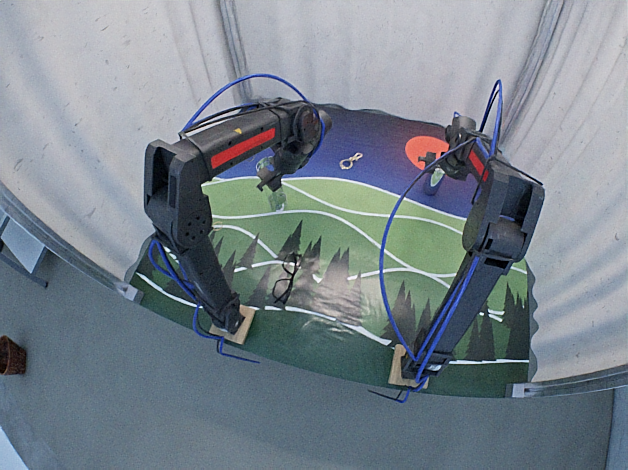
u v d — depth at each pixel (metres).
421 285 0.630
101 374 1.176
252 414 1.122
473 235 0.299
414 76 0.828
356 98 0.991
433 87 0.848
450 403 1.087
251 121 0.332
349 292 0.632
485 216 0.277
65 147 0.389
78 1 0.238
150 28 0.486
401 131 0.955
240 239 0.724
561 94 0.475
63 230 0.429
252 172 0.861
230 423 1.092
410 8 0.616
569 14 0.314
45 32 0.207
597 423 0.722
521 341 0.520
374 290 0.631
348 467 0.955
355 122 0.990
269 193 0.808
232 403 1.152
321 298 0.627
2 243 1.768
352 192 0.796
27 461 0.625
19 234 1.546
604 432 0.652
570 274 0.436
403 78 0.859
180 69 0.657
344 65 0.887
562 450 0.726
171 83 0.658
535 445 0.820
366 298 0.621
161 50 0.562
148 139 0.640
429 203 0.764
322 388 1.192
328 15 0.723
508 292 0.596
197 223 0.293
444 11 0.578
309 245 0.705
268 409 1.138
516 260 0.280
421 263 0.662
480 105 0.838
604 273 0.316
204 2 0.618
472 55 0.674
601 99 0.298
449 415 1.052
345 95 1.002
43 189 0.357
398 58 0.799
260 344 0.572
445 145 0.911
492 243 0.282
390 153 0.886
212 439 1.037
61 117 0.346
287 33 0.815
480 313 0.576
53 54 0.255
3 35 0.124
